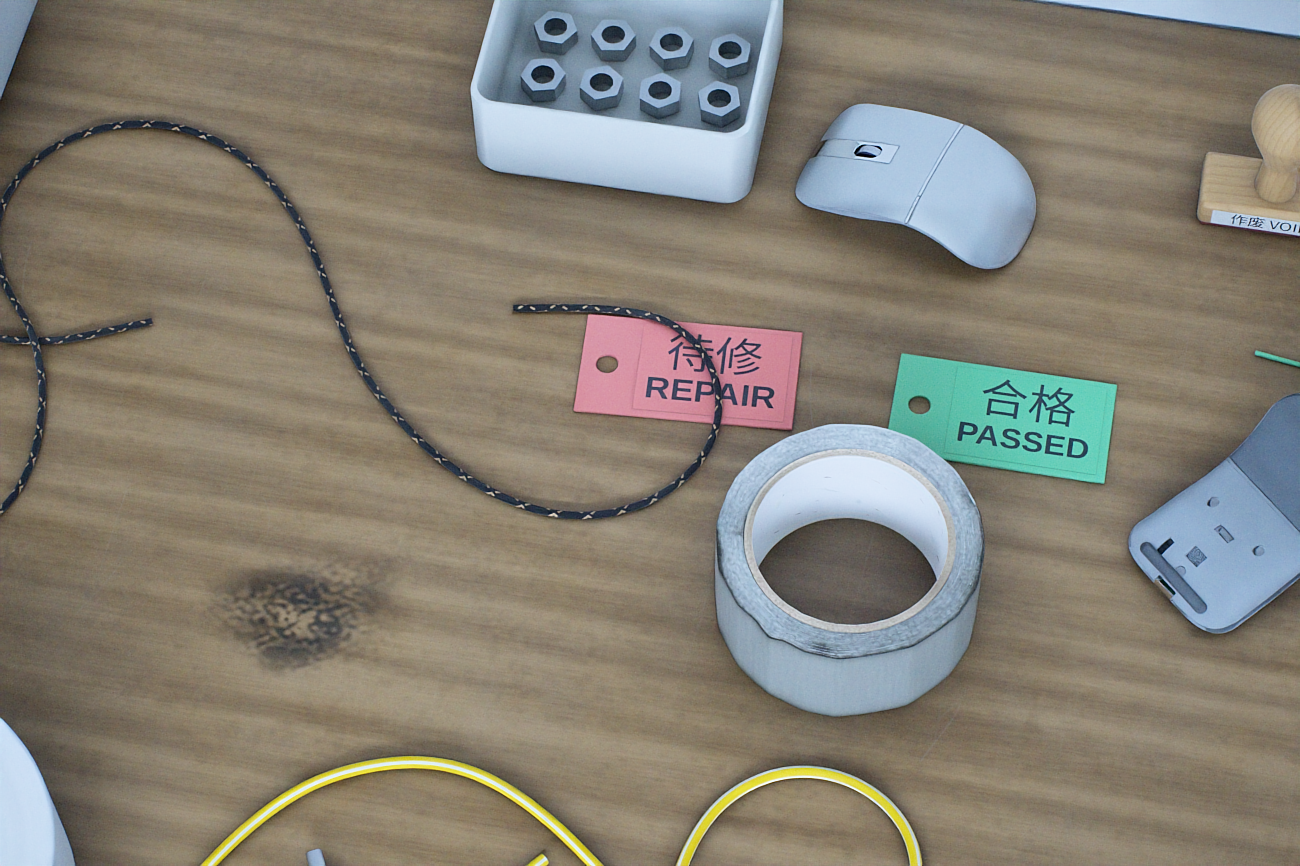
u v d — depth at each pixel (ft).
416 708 4.114
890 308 4.425
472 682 4.132
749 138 4.410
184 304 4.456
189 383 4.386
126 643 4.173
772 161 4.563
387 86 4.651
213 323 4.438
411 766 4.056
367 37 4.701
